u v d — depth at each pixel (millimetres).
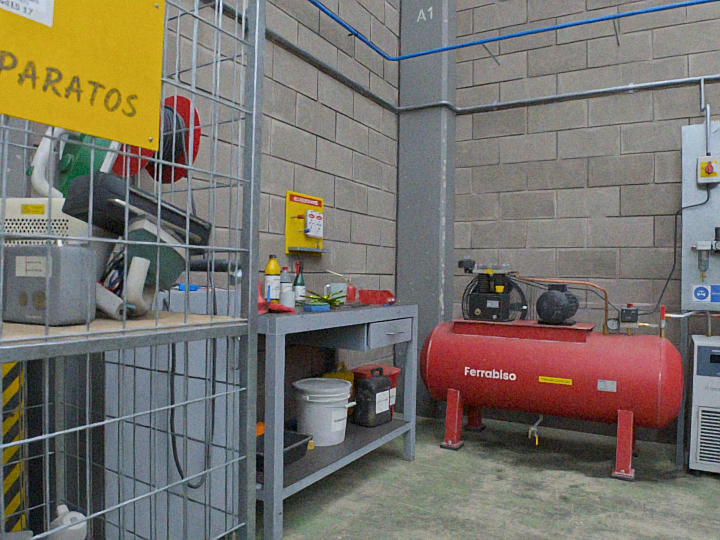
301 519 2139
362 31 3483
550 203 3553
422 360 3226
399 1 3951
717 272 2688
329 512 2211
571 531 2052
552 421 3520
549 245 3551
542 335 2915
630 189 3299
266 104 2668
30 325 767
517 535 2023
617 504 2301
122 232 954
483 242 3786
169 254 907
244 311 990
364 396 2728
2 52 599
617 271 3332
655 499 2347
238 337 1844
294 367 2898
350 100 3364
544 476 2645
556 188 3535
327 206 3166
